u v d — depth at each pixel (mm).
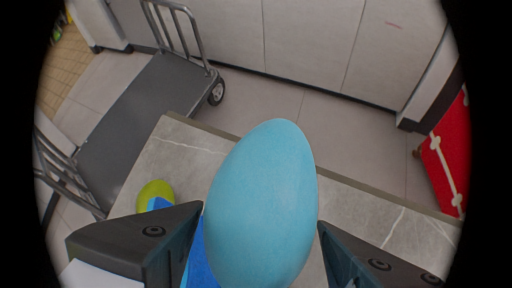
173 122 416
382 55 1080
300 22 1167
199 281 233
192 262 232
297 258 81
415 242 266
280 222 76
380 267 58
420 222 277
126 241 52
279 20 1215
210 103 1530
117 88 1904
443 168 972
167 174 366
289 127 95
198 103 1287
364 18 988
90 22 1861
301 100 1555
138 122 1270
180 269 74
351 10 991
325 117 1463
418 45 938
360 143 1342
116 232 55
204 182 350
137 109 1322
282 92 1611
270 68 1525
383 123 1384
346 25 1059
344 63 1232
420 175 1190
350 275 65
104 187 1094
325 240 93
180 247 74
